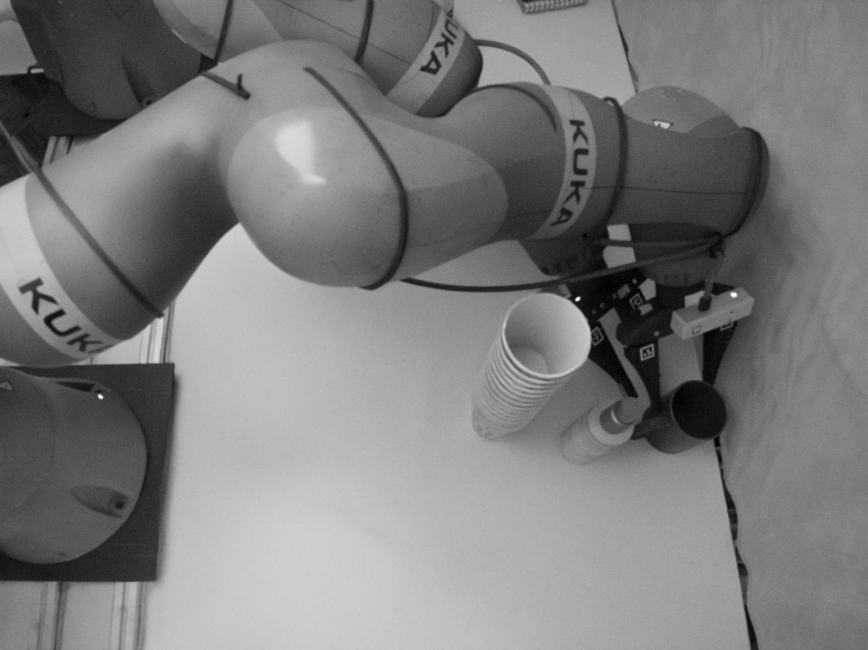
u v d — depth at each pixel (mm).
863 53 533
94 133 935
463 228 412
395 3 544
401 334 870
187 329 856
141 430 756
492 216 432
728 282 794
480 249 929
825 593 612
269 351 850
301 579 742
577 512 790
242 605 727
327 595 737
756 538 740
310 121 356
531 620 738
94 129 934
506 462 810
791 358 672
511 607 743
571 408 843
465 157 396
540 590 752
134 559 705
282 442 804
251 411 817
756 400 745
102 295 375
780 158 670
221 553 748
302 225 357
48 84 2119
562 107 468
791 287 671
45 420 583
